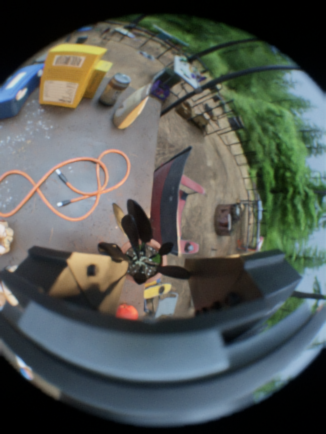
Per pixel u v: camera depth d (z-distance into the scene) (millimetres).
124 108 266
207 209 2574
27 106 114
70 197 269
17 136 133
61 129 224
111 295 69
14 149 139
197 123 2255
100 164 316
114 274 80
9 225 157
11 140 122
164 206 697
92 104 265
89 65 96
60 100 174
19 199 176
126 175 364
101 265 60
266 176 6052
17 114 100
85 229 298
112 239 347
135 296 393
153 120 429
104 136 313
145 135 409
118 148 347
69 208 269
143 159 408
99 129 299
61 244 255
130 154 375
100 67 141
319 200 4221
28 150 172
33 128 163
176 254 599
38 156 197
